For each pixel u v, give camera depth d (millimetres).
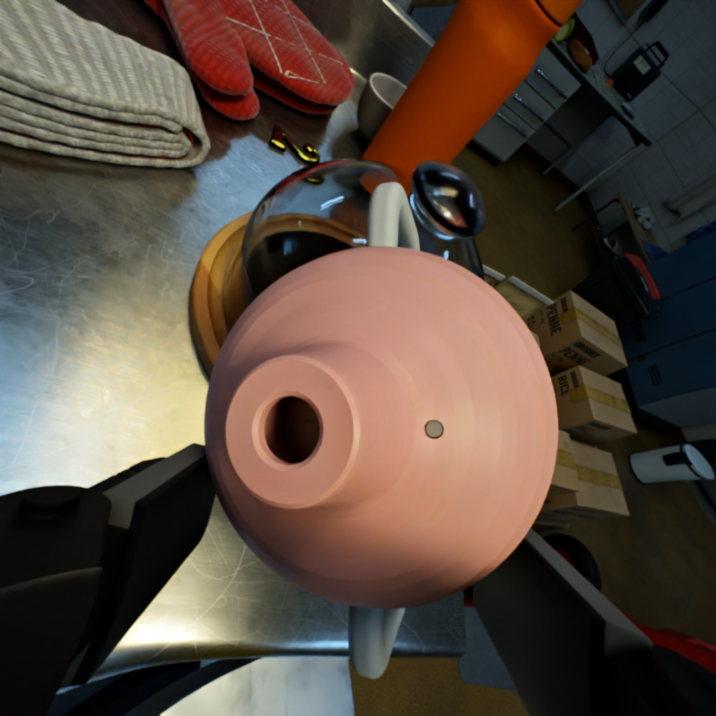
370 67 497
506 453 57
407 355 59
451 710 1088
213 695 316
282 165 345
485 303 64
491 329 62
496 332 62
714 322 2142
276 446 57
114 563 51
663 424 2512
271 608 193
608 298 2322
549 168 3621
